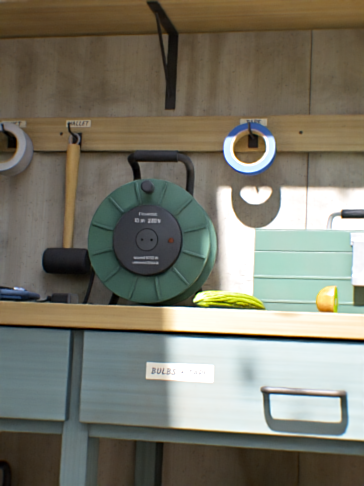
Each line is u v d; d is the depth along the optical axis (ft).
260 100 7.273
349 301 5.873
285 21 7.096
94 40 7.635
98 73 7.592
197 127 7.284
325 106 7.157
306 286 5.961
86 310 5.325
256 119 7.188
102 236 6.623
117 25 7.360
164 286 6.505
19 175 7.631
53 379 5.342
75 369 5.396
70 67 7.652
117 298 7.004
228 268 7.163
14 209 7.603
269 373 5.083
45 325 5.371
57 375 5.340
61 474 5.337
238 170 6.998
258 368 5.099
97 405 5.268
